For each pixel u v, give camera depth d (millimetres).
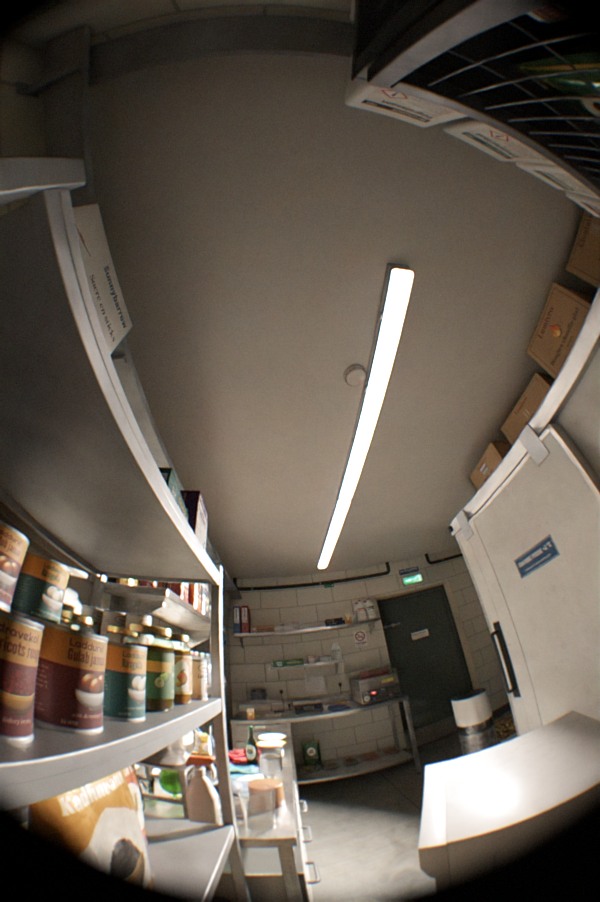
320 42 315
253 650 2610
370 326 1146
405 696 1802
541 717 583
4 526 259
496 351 1282
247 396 1332
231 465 1666
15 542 268
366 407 1362
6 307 192
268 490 1885
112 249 789
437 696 2221
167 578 767
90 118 438
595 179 186
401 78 147
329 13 248
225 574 2315
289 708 2062
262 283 979
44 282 190
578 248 768
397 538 2836
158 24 218
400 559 3442
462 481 2173
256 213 801
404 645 2779
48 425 309
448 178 723
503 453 1503
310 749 1676
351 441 1604
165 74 404
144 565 678
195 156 634
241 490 1856
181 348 1117
